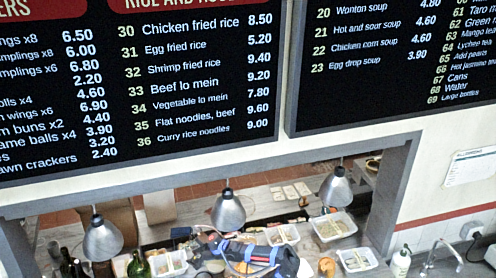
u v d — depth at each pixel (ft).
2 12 3.234
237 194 8.781
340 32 4.221
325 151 5.353
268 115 4.513
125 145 4.184
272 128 4.627
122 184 4.684
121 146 4.177
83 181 4.518
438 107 5.231
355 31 4.268
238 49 3.983
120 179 4.647
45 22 3.357
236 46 3.960
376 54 4.504
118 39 3.598
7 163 3.914
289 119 4.688
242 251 5.547
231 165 5.010
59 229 8.115
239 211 5.627
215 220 5.636
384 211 6.703
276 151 5.113
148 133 4.188
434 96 5.106
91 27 3.480
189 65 3.922
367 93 4.763
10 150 3.854
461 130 5.929
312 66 4.341
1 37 3.325
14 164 3.941
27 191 4.380
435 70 4.882
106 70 3.714
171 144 4.341
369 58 4.505
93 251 5.154
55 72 3.592
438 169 6.257
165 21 3.634
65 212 12.606
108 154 4.182
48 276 6.597
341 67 4.458
